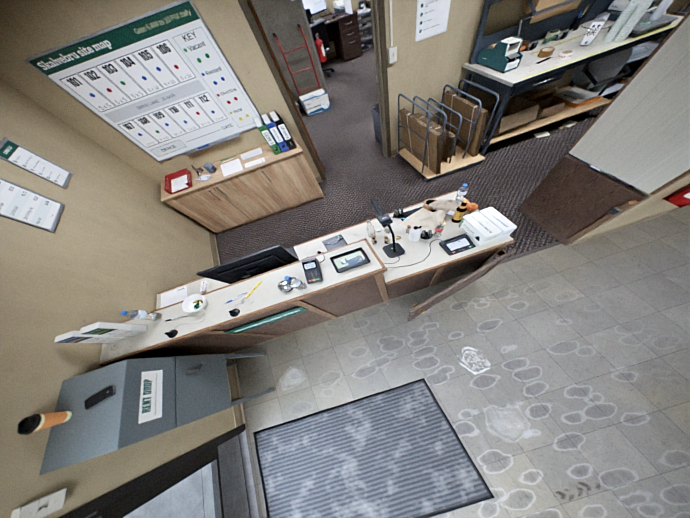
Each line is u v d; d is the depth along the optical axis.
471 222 1.337
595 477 1.309
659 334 1.579
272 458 1.645
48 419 0.857
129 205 1.921
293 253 1.607
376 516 1.396
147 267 1.754
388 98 2.353
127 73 1.628
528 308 1.822
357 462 1.542
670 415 1.375
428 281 1.768
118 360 1.162
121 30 1.448
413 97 2.431
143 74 1.657
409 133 2.596
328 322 2.085
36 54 1.432
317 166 2.865
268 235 2.793
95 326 1.010
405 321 1.957
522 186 2.428
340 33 4.544
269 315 1.321
